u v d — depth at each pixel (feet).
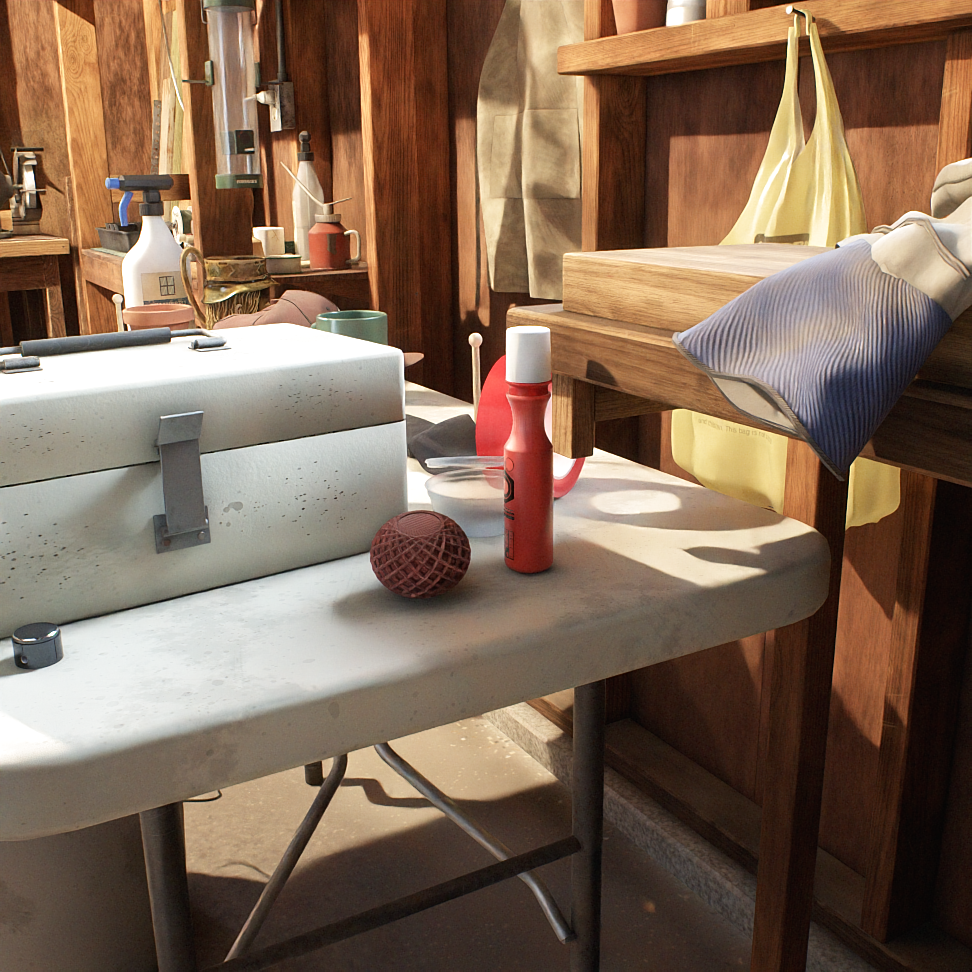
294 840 2.800
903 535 3.792
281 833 5.492
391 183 6.197
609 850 5.320
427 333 7.019
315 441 2.273
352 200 8.235
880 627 4.315
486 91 6.018
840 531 2.925
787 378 1.386
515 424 2.208
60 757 1.595
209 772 1.715
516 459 2.200
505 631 1.994
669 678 5.605
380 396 2.344
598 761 2.744
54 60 10.895
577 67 4.764
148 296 5.011
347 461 2.330
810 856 3.203
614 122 5.013
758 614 2.276
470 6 6.332
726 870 4.841
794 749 3.063
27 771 1.577
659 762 5.508
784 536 2.488
